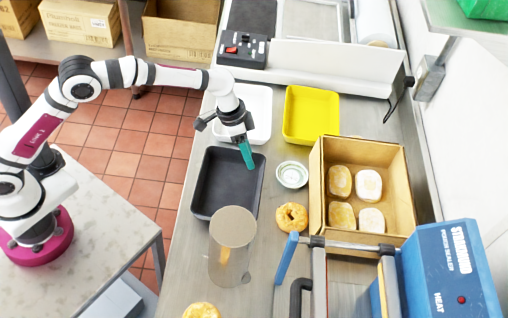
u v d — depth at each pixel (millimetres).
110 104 2588
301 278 829
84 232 1169
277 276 1022
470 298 731
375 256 1136
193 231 1153
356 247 897
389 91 1515
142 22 2369
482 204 986
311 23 1622
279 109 1470
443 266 783
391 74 1495
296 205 1206
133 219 1210
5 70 819
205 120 1001
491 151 978
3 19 2394
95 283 1089
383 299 833
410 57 1558
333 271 1129
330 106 1501
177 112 2609
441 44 1312
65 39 2512
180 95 2700
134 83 836
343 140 1264
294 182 1279
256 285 1082
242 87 1468
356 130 1451
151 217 2157
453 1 738
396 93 1579
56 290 1068
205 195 1222
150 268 1996
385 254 894
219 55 1456
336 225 1174
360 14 1521
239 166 1298
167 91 2709
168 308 1023
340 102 1526
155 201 2216
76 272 1100
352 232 1074
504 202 907
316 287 821
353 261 1153
